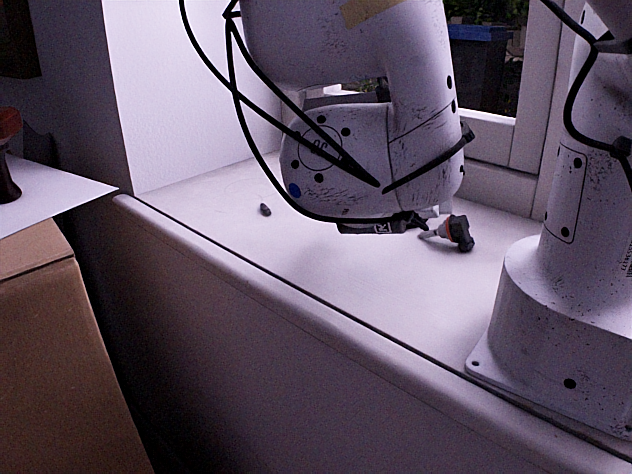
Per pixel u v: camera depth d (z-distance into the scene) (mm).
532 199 534
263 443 642
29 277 375
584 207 247
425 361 331
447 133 256
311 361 460
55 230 433
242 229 534
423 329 364
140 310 832
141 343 919
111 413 484
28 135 985
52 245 404
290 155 286
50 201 500
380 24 230
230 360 608
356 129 273
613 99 222
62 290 401
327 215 305
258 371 558
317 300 412
